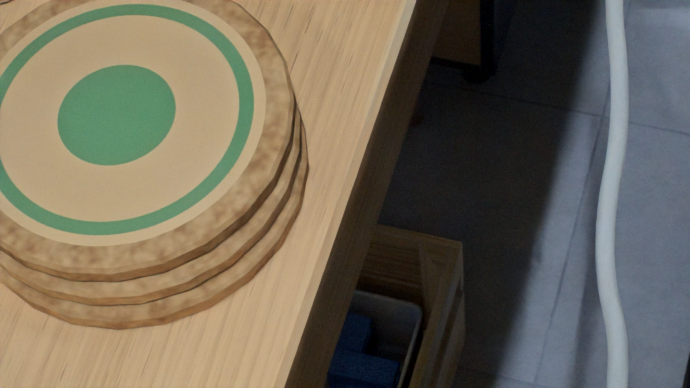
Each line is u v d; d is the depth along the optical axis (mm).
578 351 1483
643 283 1515
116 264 349
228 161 361
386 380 1375
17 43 385
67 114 372
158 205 356
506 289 1526
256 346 355
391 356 1483
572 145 1607
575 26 1688
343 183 376
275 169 360
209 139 365
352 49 397
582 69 1657
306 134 385
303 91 392
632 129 1611
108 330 361
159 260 349
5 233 356
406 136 1632
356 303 1433
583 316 1503
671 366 1466
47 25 388
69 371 356
